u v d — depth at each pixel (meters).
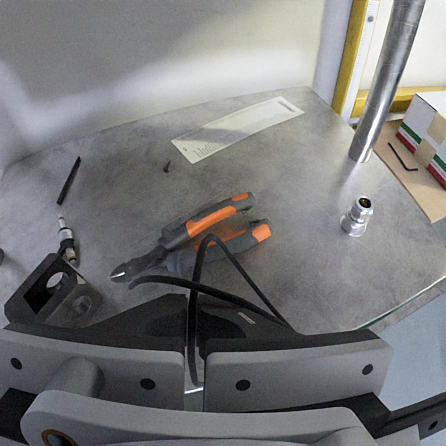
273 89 0.543
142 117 0.503
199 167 0.393
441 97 0.495
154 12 0.350
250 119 0.455
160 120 0.467
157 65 0.428
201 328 0.101
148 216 0.347
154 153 0.416
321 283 0.287
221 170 0.388
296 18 0.420
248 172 0.383
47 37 0.315
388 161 0.556
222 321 0.094
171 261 0.287
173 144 0.426
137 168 0.398
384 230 0.321
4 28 0.270
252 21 0.408
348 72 0.511
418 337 0.863
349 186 0.364
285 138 0.424
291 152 0.405
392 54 0.246
